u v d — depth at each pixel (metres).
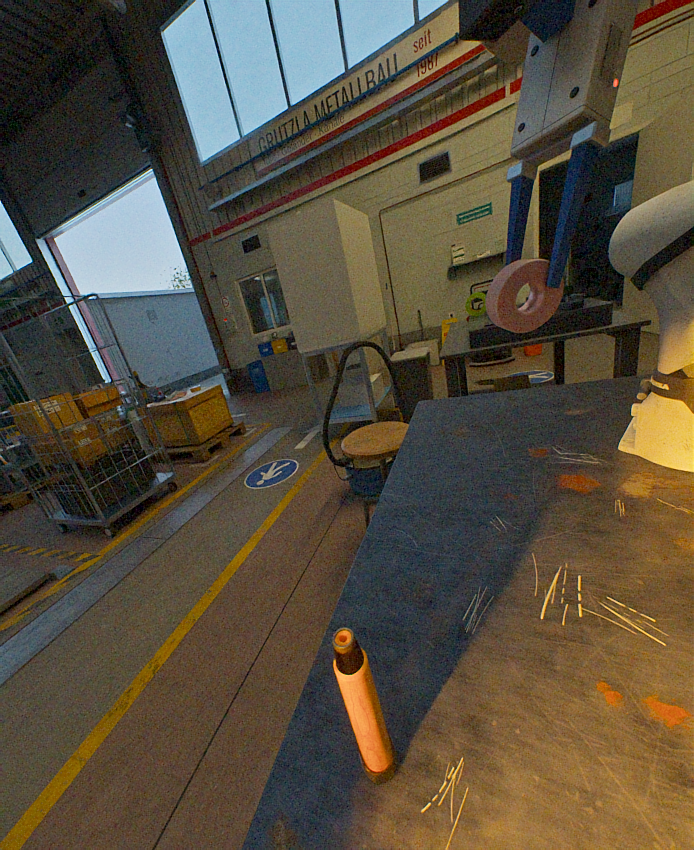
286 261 2.627
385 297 5.329
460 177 4.388
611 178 6.912
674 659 0.301
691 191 0.439
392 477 0.707
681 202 0.443
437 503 0.585
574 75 0.279
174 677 1.280
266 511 2.261
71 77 5.890
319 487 2.390
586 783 0.247
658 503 0.464
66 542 2.589
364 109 4.478
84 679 1.383
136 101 5.548
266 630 1.370
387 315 5.428
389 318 5.435
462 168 4.346
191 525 2.338
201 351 11.649
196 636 1.431
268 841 0.258
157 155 5.810
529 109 0.310
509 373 3.730
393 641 0.372
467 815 0.245
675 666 0.296
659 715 0.271
